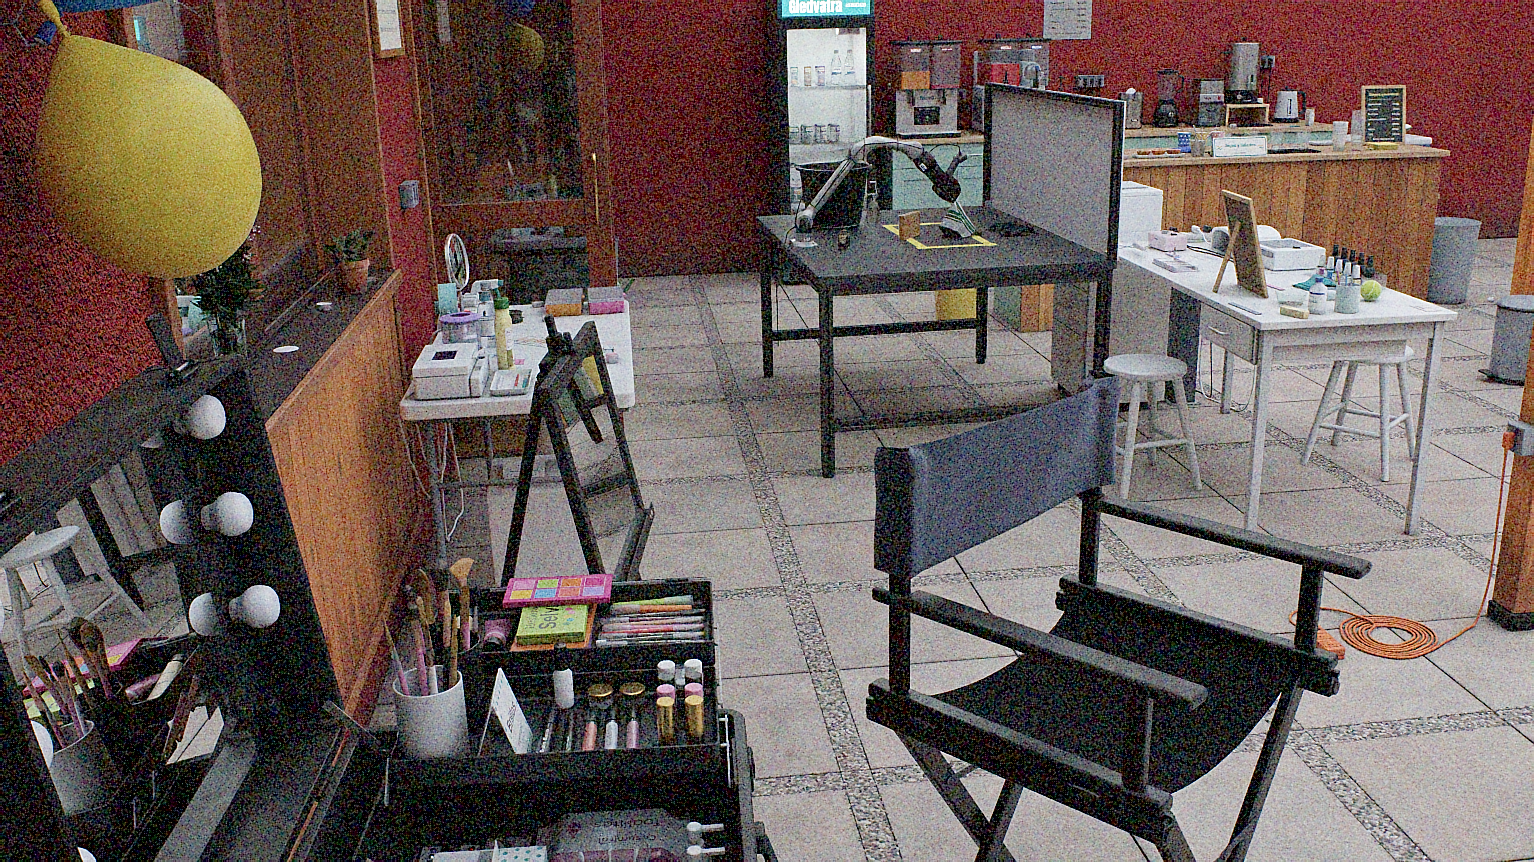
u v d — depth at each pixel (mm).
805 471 5125
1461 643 3598
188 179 1478
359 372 3440
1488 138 9433
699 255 9052
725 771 1562
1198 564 4168
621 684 1566
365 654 3260
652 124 8757
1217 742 1876
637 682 1557
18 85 1573
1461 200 9551
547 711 1506
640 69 8643
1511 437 3521
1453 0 9104
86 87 1455
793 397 6115
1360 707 3289
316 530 2878
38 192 1615
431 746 1386
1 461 1480
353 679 3136
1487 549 4206
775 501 4817
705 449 5415
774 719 3325
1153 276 4839
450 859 1387
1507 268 8583
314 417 2922
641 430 5688
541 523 3725
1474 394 5861
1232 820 2851
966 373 6431
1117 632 2139
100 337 1786
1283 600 3895
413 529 4063
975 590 4045
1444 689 3360
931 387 6213
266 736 1450
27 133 1592
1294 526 4444
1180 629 2116
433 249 4860
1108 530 4463
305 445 2827
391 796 1431
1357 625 3709
